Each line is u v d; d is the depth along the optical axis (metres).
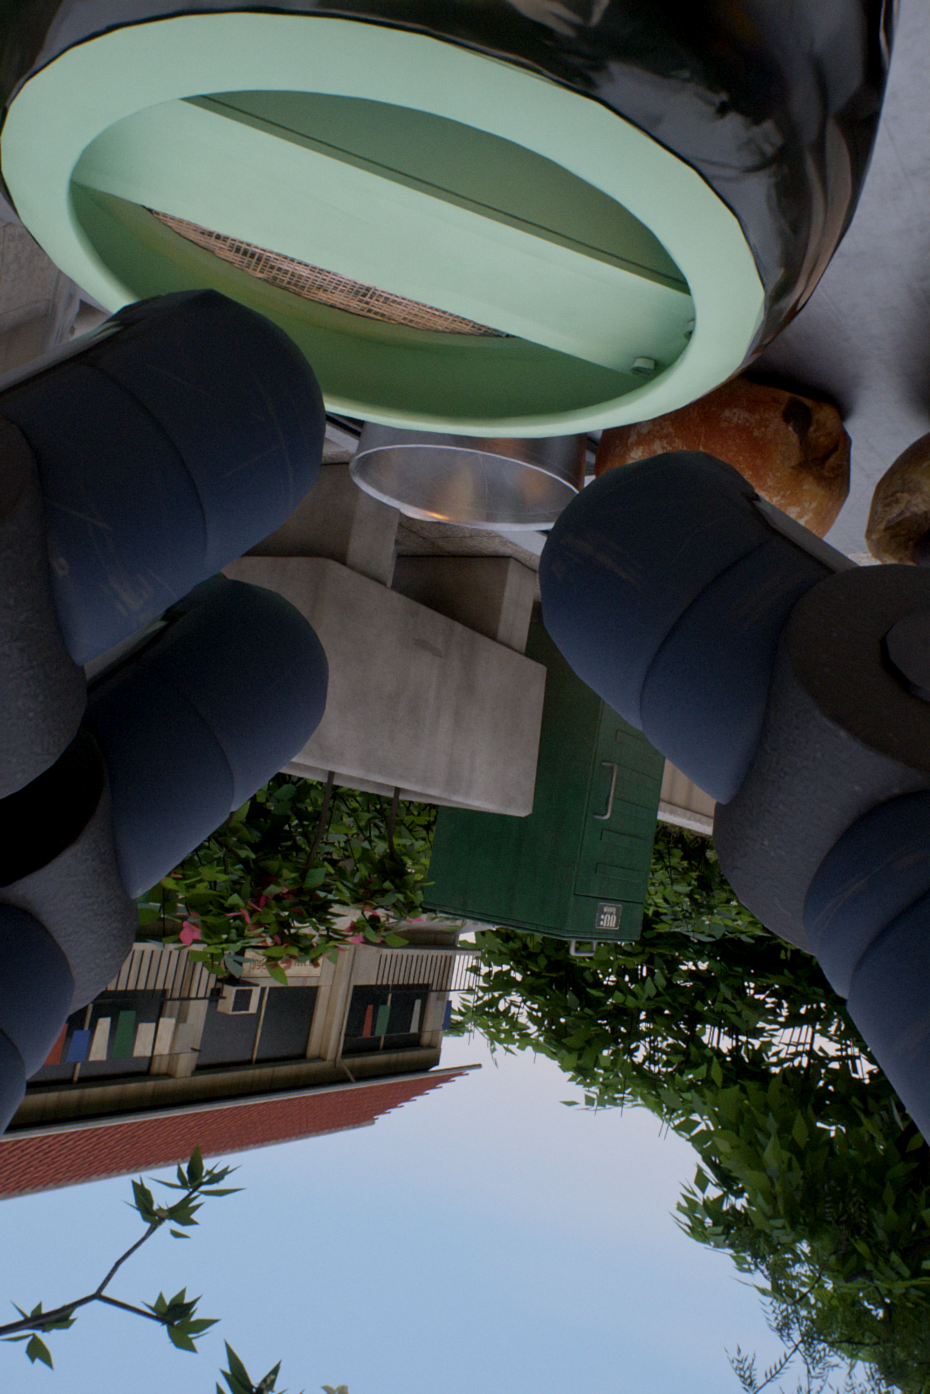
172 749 0.075
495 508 0.359
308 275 0.177
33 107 0.113
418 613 2.316
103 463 0.058
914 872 0.057
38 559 0.055
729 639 0.068
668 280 0.140
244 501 0.065
